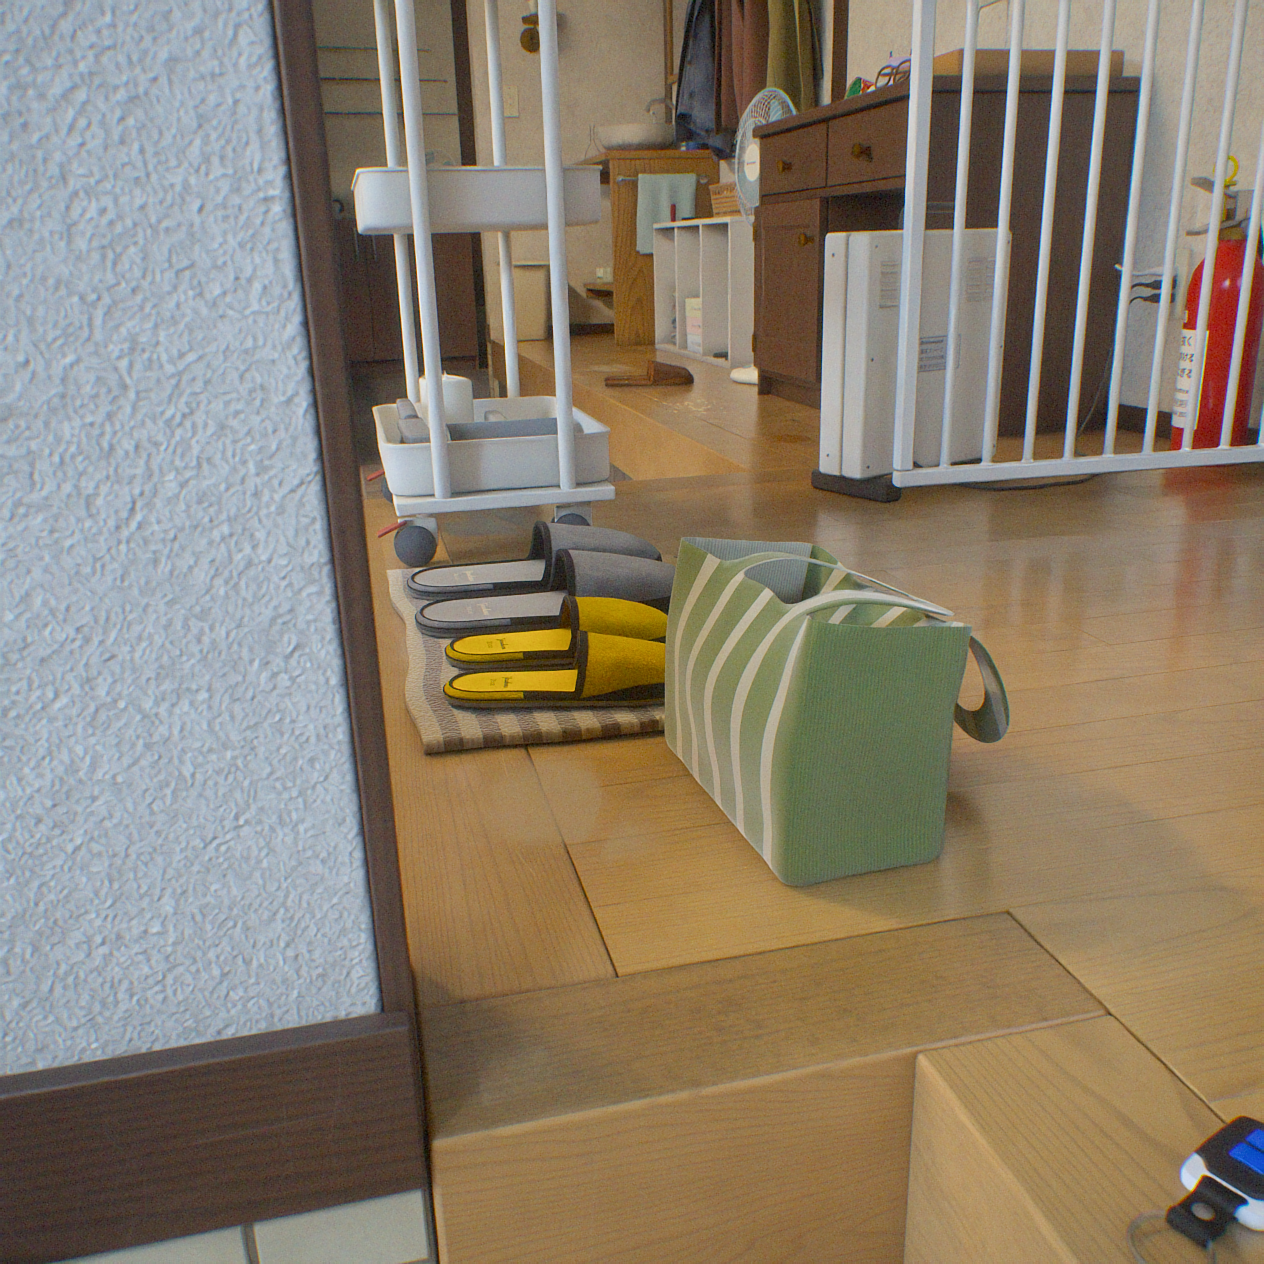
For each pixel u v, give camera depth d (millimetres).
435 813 778
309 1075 461
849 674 643
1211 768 811
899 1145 554
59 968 437
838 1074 531
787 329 2640
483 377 6175
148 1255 480
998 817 751
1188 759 826
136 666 411
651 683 915
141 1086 445
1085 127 2054
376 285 6278
